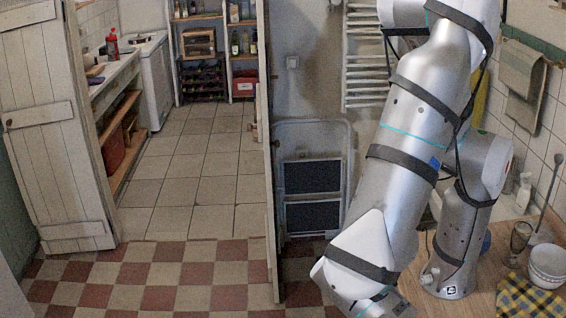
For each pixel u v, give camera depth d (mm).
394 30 614
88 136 2183
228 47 4665
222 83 4801
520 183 1389
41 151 2079
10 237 2044
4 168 2059
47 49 1848
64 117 2014
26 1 1712
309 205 2297
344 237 557
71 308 2011
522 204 1284
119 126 3290
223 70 4532
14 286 1721
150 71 3720
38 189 2172
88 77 2772
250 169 3380
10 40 1762
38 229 2286
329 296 702
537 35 1206
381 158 542
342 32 1933
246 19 4468
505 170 804
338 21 1976
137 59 3556
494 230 1185
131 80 3682
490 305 921
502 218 1353
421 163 527
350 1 1932
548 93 1174
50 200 2223
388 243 542
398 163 528
